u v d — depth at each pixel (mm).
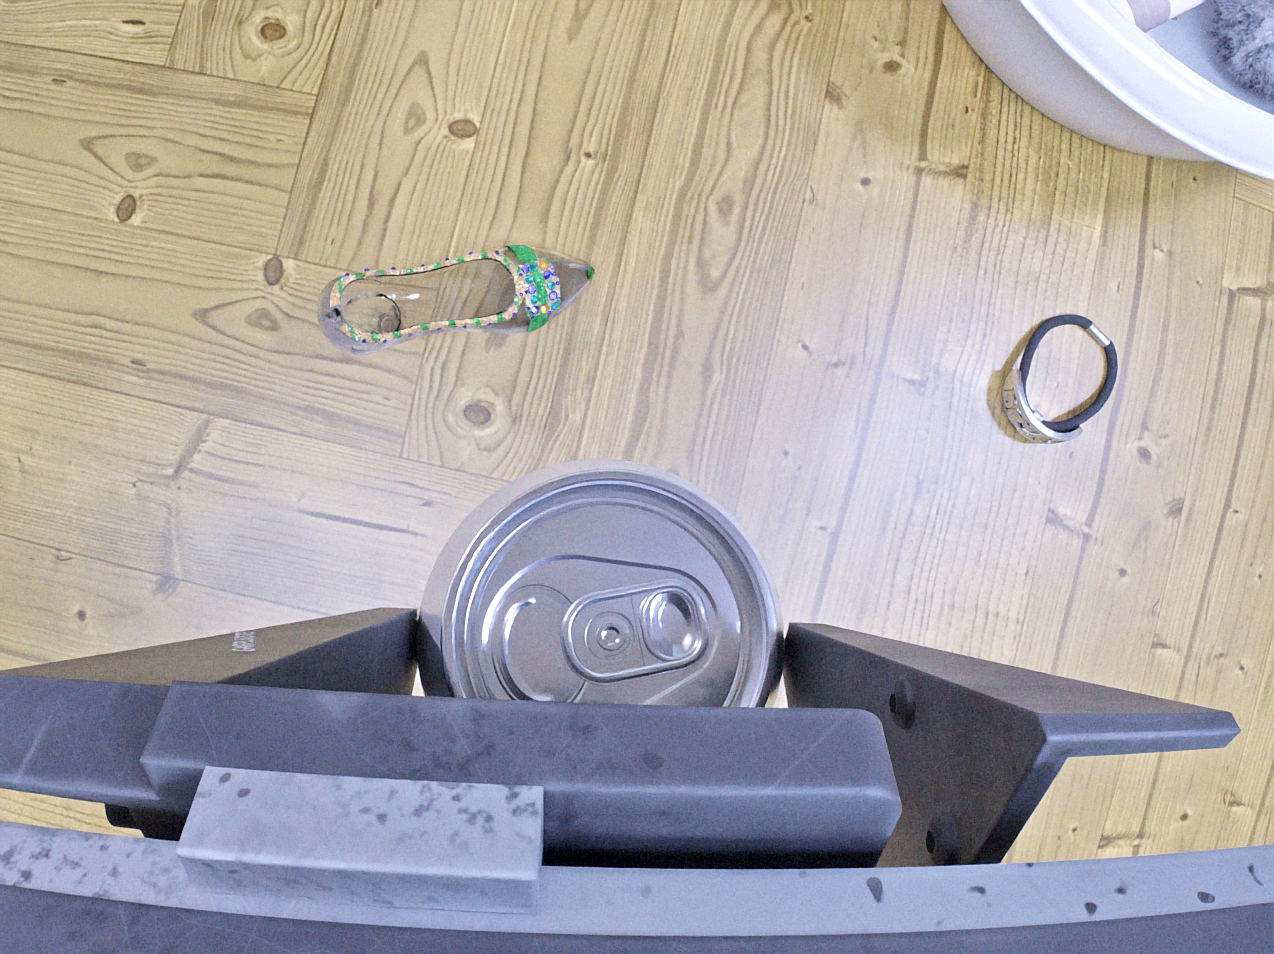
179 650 90
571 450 476
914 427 492
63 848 57
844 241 487
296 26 458
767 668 152
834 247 486
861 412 489
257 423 462
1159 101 359
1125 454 504
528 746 62
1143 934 57
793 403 486
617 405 478
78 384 453
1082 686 90
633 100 475
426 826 56
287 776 58
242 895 56
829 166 485
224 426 460
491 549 156
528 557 156
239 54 456
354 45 461
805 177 484
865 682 119
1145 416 505
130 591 457
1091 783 507
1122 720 72
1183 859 62
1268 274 511
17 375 449
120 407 455
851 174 486
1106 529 504
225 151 457
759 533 486
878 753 64
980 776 82
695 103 478
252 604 463
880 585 492
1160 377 505
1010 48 435
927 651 122
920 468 493
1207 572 511
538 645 153
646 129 476
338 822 56
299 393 463
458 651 150
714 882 60
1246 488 512
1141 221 502
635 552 158
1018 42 424
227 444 460
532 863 55
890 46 487
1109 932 57
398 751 61
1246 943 56
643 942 56
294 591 465
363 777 59
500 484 473
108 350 454
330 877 55
